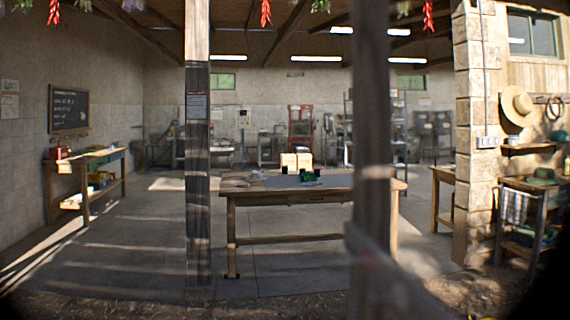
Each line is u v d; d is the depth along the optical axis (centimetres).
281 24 705.0
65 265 248.2
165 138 699.5
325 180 280.9
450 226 297.3
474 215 240.9
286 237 283.3
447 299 199.3
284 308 204.4
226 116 785.5
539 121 251.2
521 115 233.1
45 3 343.1
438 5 407.2
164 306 203.2
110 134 556.0
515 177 236.1
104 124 529.5
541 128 251.3
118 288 221.5
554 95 248.0
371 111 79.0
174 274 249.1
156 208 424.5
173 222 372.4
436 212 324.6
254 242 277.7
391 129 79.4
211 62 787.0
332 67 820.7
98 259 266.2
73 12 414.0
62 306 188.3
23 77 306.7
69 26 405.0
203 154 219.3
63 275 230.9
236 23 695.3
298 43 813.2
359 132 81.3
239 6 488.2
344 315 193.7
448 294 205.5
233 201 247.7
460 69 255.2
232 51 793.9
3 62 272.9
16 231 280.0
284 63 807.2
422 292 48.0
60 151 342.9
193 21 222.1
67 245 289.0
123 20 359.8
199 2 223.1
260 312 199.8
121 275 241.6
